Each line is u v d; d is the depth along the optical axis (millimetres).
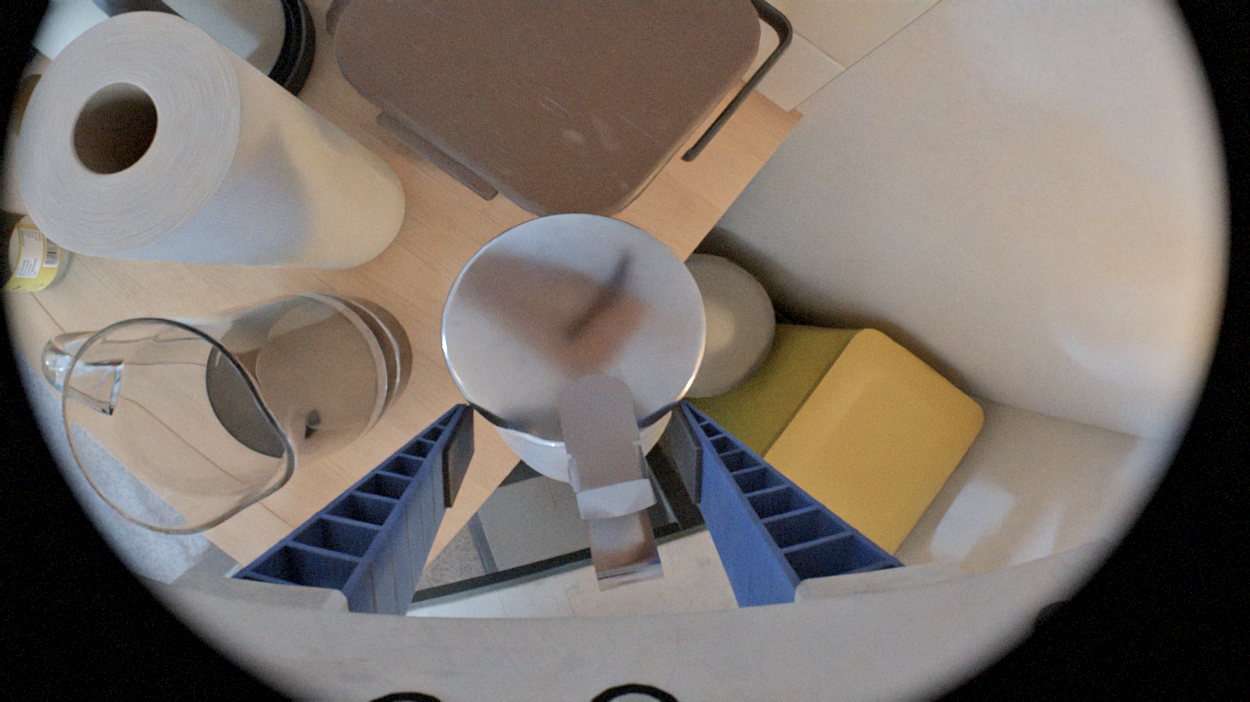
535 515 937
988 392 800
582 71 254
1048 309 470
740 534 96
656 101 256
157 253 190
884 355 747
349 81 244
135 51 185
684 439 140
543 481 947
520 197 244
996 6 250
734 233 916
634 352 151
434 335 405
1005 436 750
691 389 875
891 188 474
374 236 369
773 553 80
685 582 498
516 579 493
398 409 396
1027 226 389
